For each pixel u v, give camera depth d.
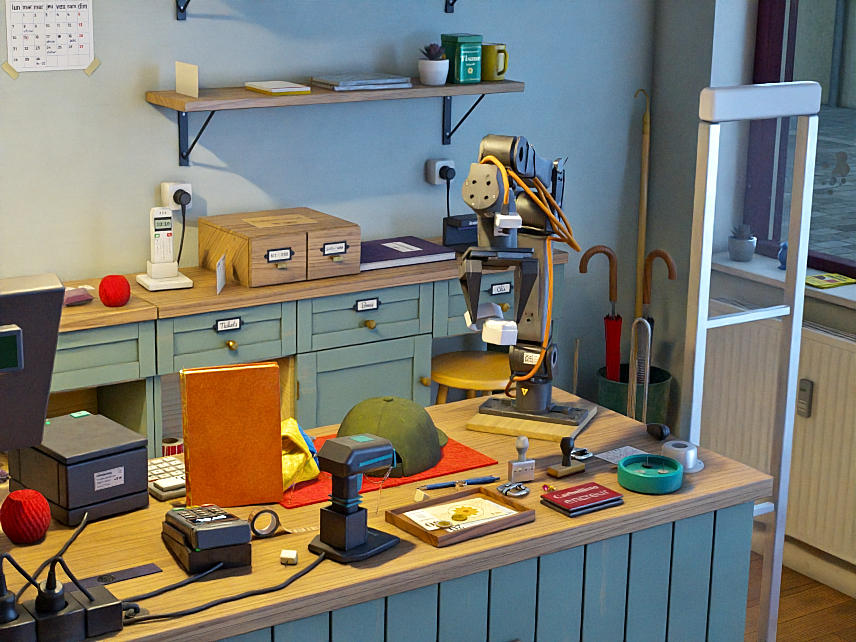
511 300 4.285
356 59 4.263
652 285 4.975
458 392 4.706
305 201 4.271
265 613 2.154
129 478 2.441
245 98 3.860
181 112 4.006
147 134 3.974
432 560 2.306
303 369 3.954
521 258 2.512
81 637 2.037
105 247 3.978
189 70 3.862
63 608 2.037
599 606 2.535
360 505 2.508
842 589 4.458
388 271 4.067
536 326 2.831
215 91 3.976
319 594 2.198
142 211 4.013
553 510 2.504
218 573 2.247
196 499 2.468
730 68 4.688
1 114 3.757
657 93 4.848
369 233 4.408
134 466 2.443
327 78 4.099
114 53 3.880
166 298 3.751
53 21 3.776
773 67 4.708
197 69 3.825
